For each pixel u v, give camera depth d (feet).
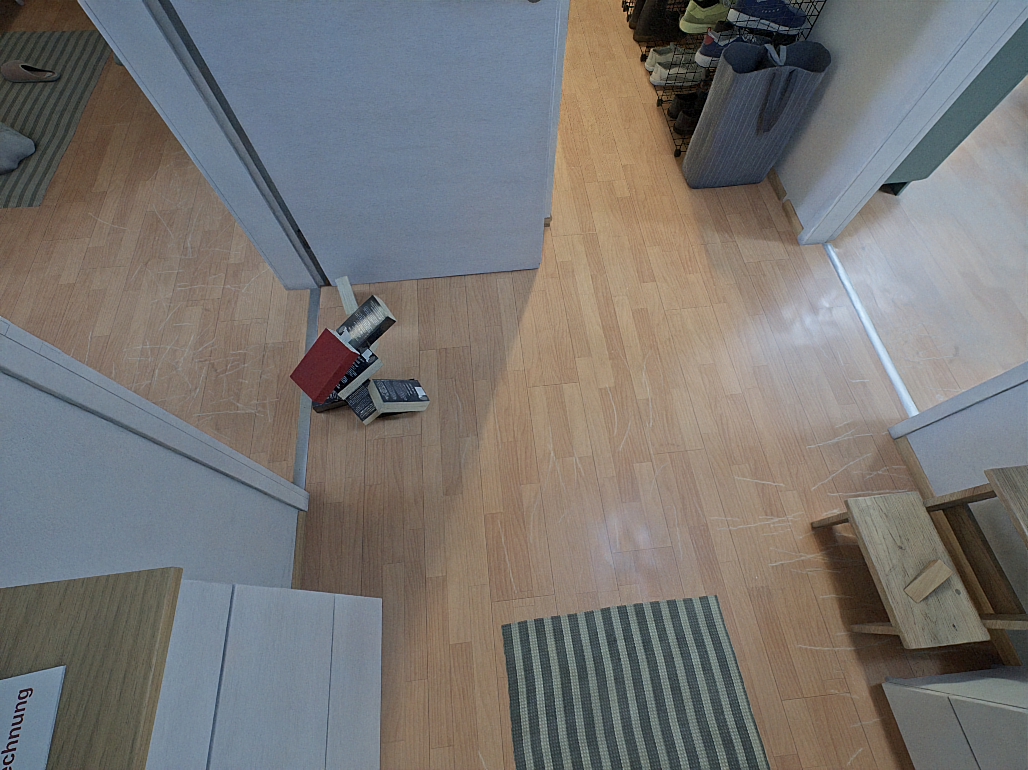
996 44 4.428
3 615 1.700
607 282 6.372
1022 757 3.110
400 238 5.665
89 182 7.132
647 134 7.625
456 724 4.271
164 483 3.050
